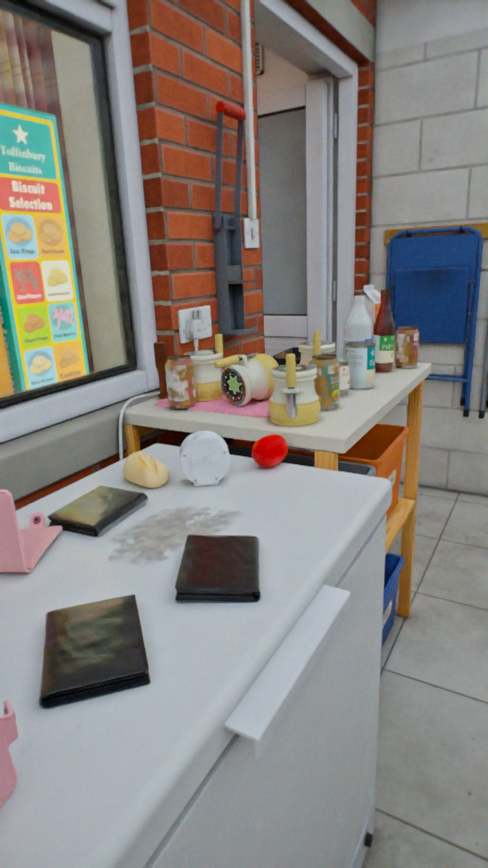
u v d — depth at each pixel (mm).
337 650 770
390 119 2532
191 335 1441
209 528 786
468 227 2450
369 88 2492
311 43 2043
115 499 855
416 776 1323
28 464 1039
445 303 2582
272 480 949
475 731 1439
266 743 477
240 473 987
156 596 633
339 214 2634
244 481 951
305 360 1382
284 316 2889
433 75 2398
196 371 1277
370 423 1127
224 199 1552
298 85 2571
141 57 1236
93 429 1179
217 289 1565
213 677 505
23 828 376
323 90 2471
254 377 1204
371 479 933
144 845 388
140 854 385
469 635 1798
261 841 598
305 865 753
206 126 1438
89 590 651
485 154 2386
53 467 1093
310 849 765
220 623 580
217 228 1494
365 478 939
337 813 875
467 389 2647
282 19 1828
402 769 1342
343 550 731
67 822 379
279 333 2933
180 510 851
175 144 1343
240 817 540
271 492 900
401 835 1190
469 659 1693
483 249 2494
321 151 2547
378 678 1029
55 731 454
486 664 1669
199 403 1275
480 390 2674
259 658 534
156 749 433
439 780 1310
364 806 1050
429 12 2342
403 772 1335
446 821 1215
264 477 964
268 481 946
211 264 1532
